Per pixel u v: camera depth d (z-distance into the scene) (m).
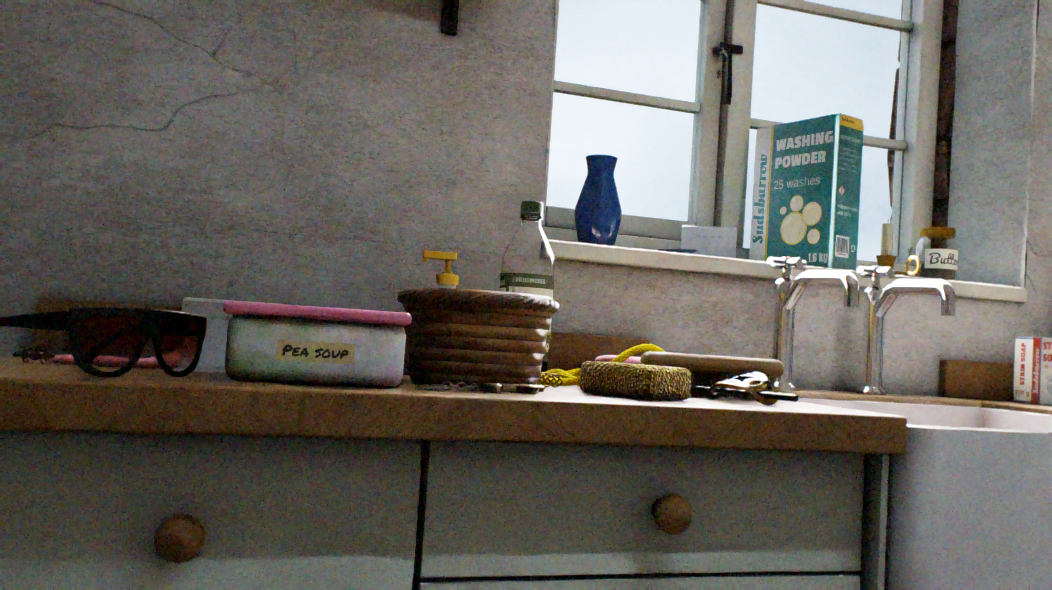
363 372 0.871
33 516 0.766
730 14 1.959
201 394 0.762
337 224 1.425
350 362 0.869
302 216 1.409
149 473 0.794
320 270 1.415
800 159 1.797
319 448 0.840
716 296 1.638
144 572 0.791
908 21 2.124
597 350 1.538
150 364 0.970
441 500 0.874
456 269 1.484
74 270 1.308
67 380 0.734
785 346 1.563
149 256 1.341
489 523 0.889
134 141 1.340
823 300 1.706
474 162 1.499
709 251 1.821
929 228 1.868
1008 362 1.837
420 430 0.819
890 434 0.979
